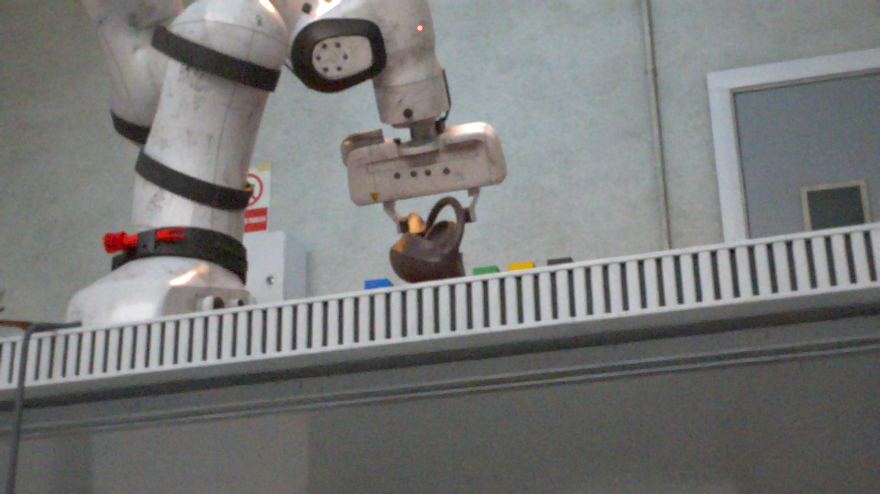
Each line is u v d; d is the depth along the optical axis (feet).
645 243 9.666
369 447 4.339
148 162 3.920
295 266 10.126
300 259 10.255
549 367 2.935
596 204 9.887
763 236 9.437
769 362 2.897
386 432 4.127
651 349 2.871
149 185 3.910
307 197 10.630
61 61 11.873
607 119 10.112
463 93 10.559
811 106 9.683
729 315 2.783
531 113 10.319
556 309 2.848
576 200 9.946
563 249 9.834
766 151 9.659
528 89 10.403
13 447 3.026
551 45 10.485
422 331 2.936
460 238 5.023
